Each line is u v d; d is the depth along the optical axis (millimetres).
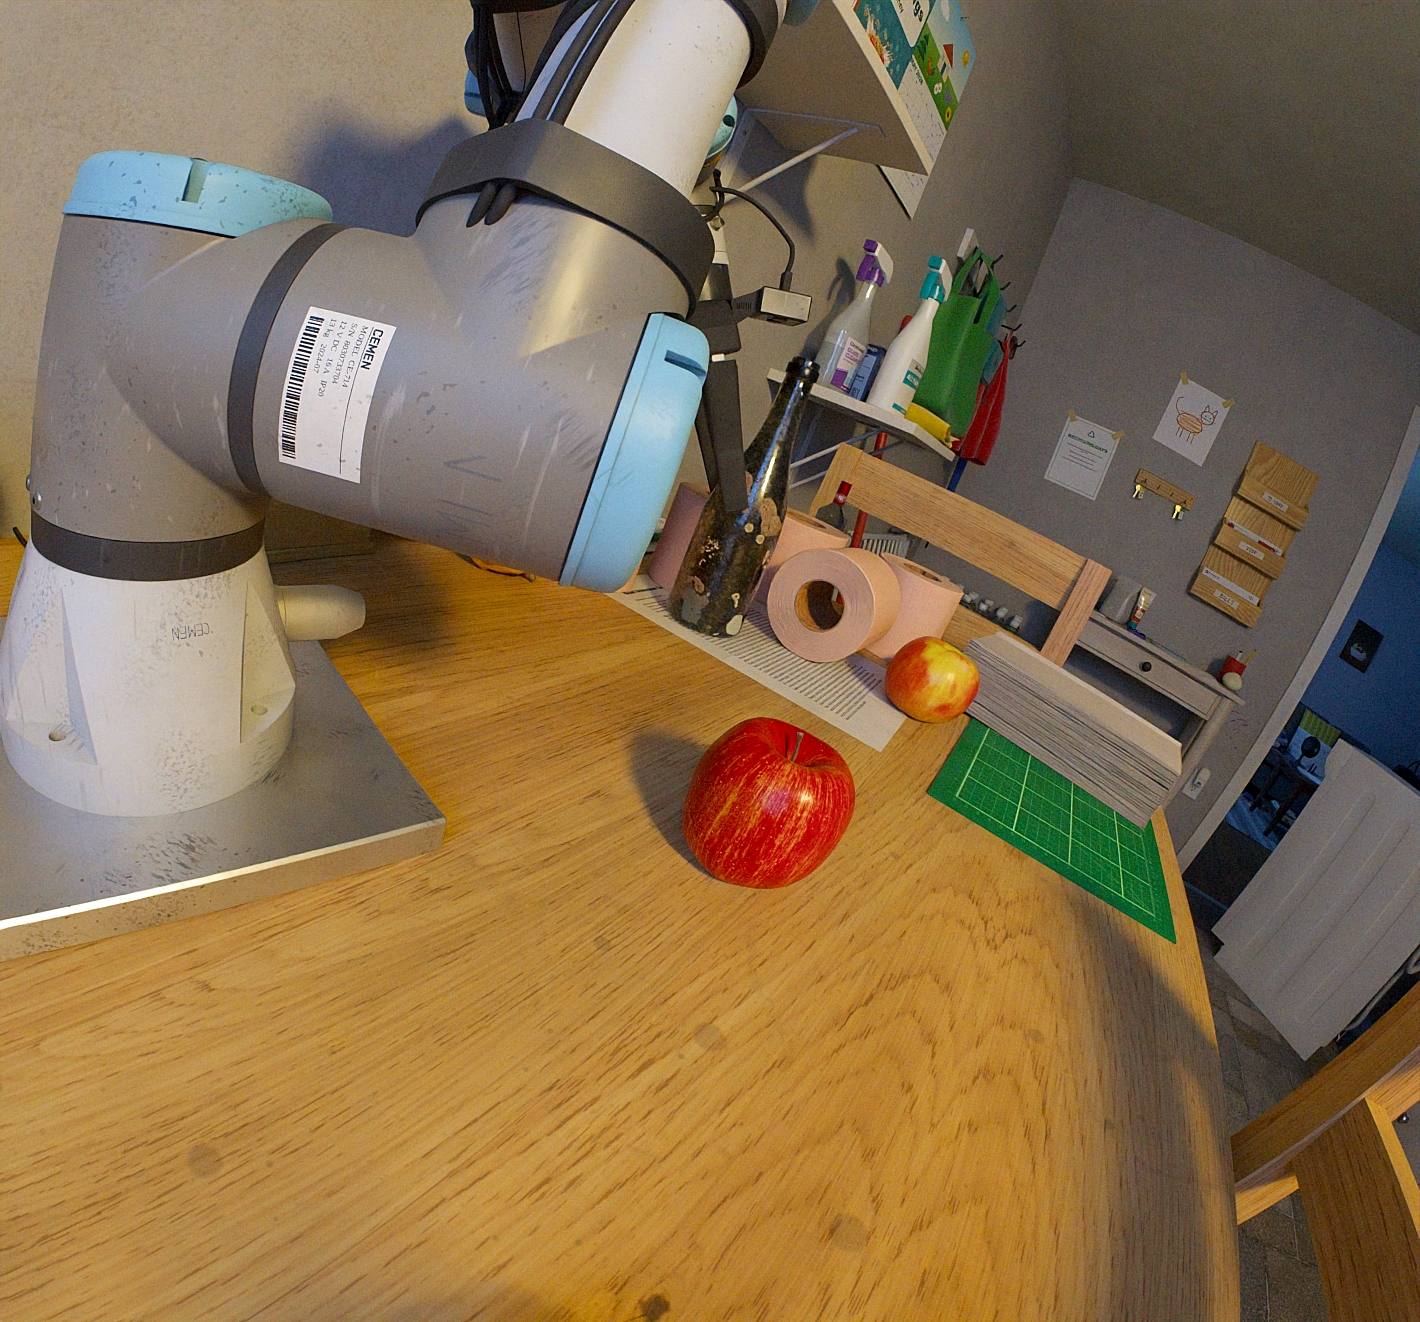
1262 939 1648
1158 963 349
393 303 142
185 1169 107
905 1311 134
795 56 484
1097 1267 152
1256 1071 1286
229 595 191
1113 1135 213
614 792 334
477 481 159
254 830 198
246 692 220
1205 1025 299
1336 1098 185
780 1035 228
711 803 285
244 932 179
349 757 252
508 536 173
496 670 400
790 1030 232
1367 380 1571
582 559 179
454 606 458
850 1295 137
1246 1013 1537
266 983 168
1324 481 1745
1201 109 1190
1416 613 3687
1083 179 1968
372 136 372
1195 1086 249
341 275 139
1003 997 284
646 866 292
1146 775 545
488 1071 175
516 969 216
